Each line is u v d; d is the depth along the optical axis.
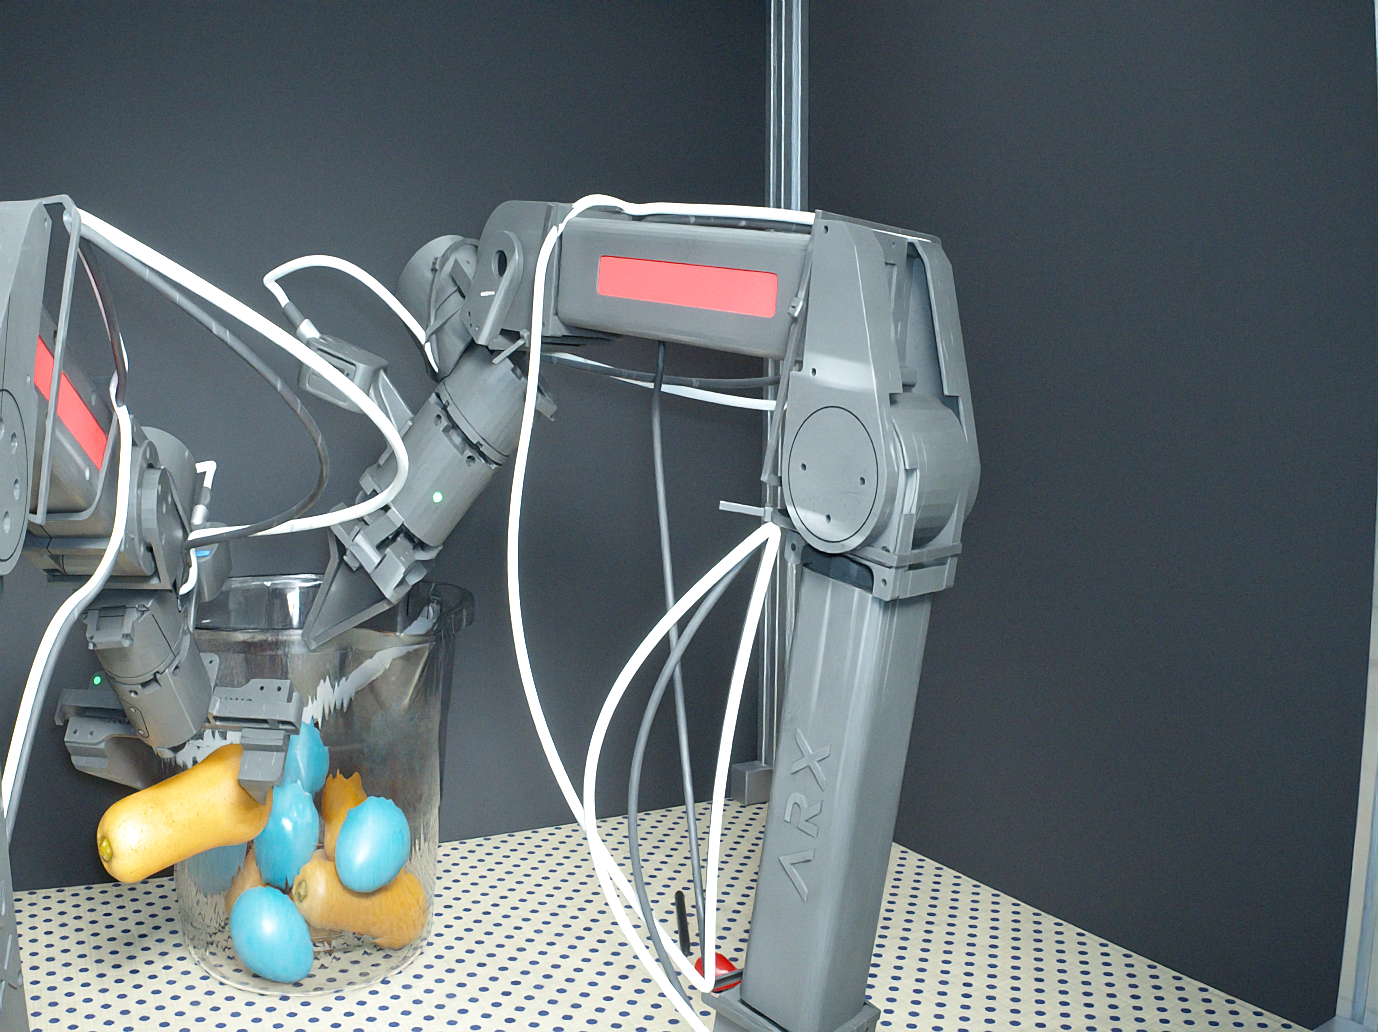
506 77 1.339
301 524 0.663
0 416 0.384
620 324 0.642
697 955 1.084
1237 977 0.961
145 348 1.164
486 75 1.328
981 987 1.013
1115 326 1.082
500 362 0.723
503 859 1.308
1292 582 0.920
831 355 0.531
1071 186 1.124
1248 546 0.959
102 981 0.958
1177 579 1.025
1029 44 1.163
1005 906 1.186
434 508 0.739
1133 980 1.010
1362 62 0.844
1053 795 1.158
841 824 0.556
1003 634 1.219
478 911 1.167
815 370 0.541
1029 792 1.187
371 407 0.540
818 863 0.564
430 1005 0.971
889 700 0.559
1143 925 1.056
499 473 1.362
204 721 0.743
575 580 1.416
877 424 0.516
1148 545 1.054
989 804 1.238
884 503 0.517
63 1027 0.874
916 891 1.231
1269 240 0.931
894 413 0.531
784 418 1.499
